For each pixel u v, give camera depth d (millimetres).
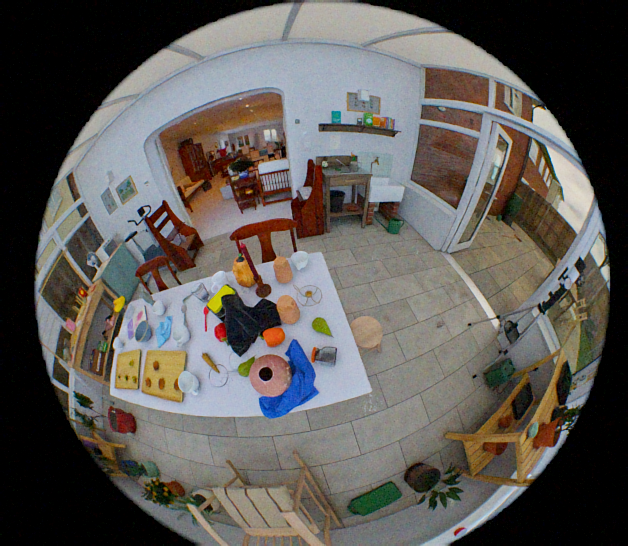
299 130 1536
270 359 511
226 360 608
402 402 1023
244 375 534
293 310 648
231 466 617
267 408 478
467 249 2165
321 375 580
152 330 669
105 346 901
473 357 1146
